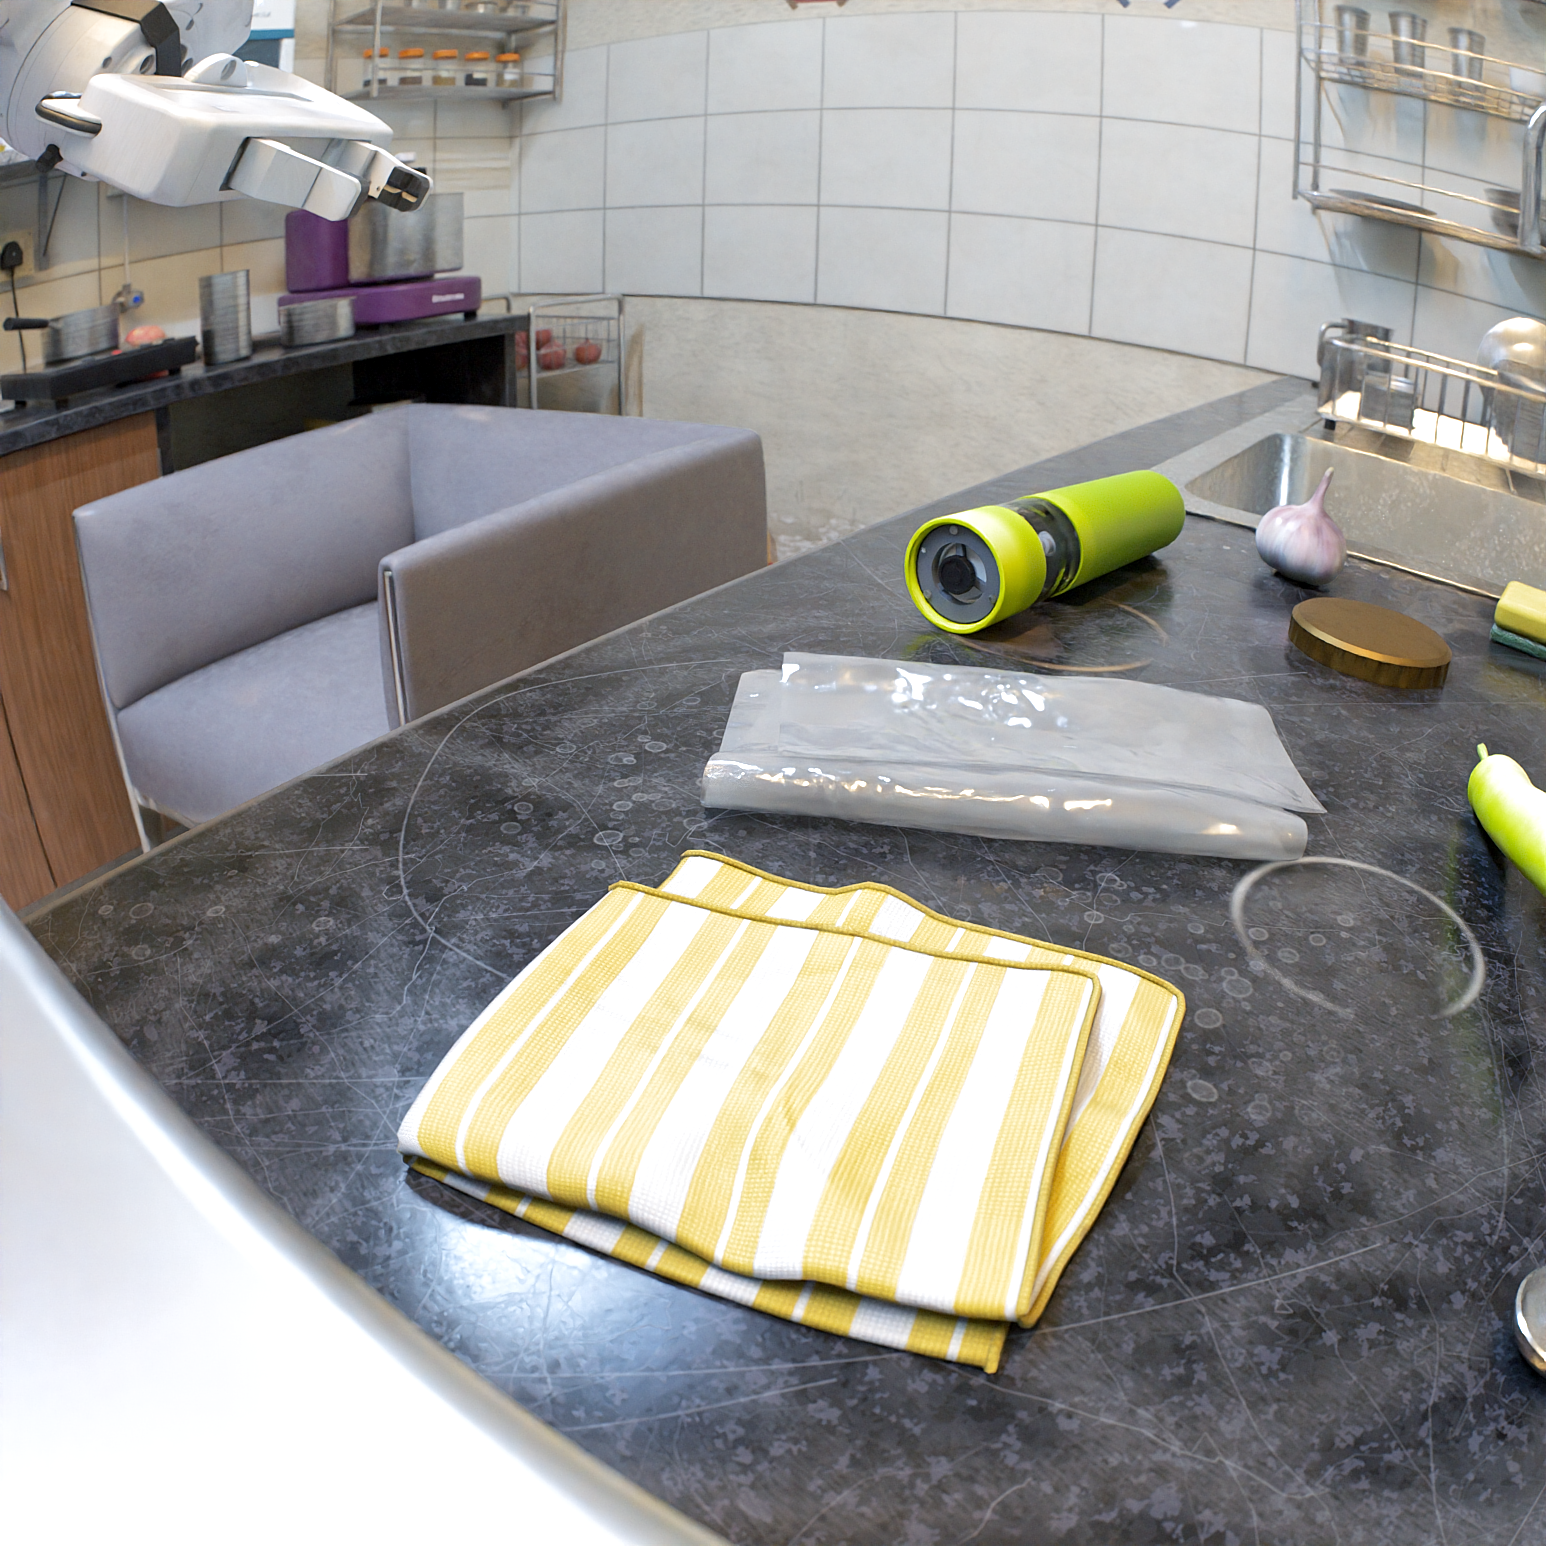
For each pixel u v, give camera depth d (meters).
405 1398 0.067
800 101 1.980
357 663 1.306
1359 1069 0.236
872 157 1.957
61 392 1.342
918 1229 0.190
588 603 1.206
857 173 1.991
